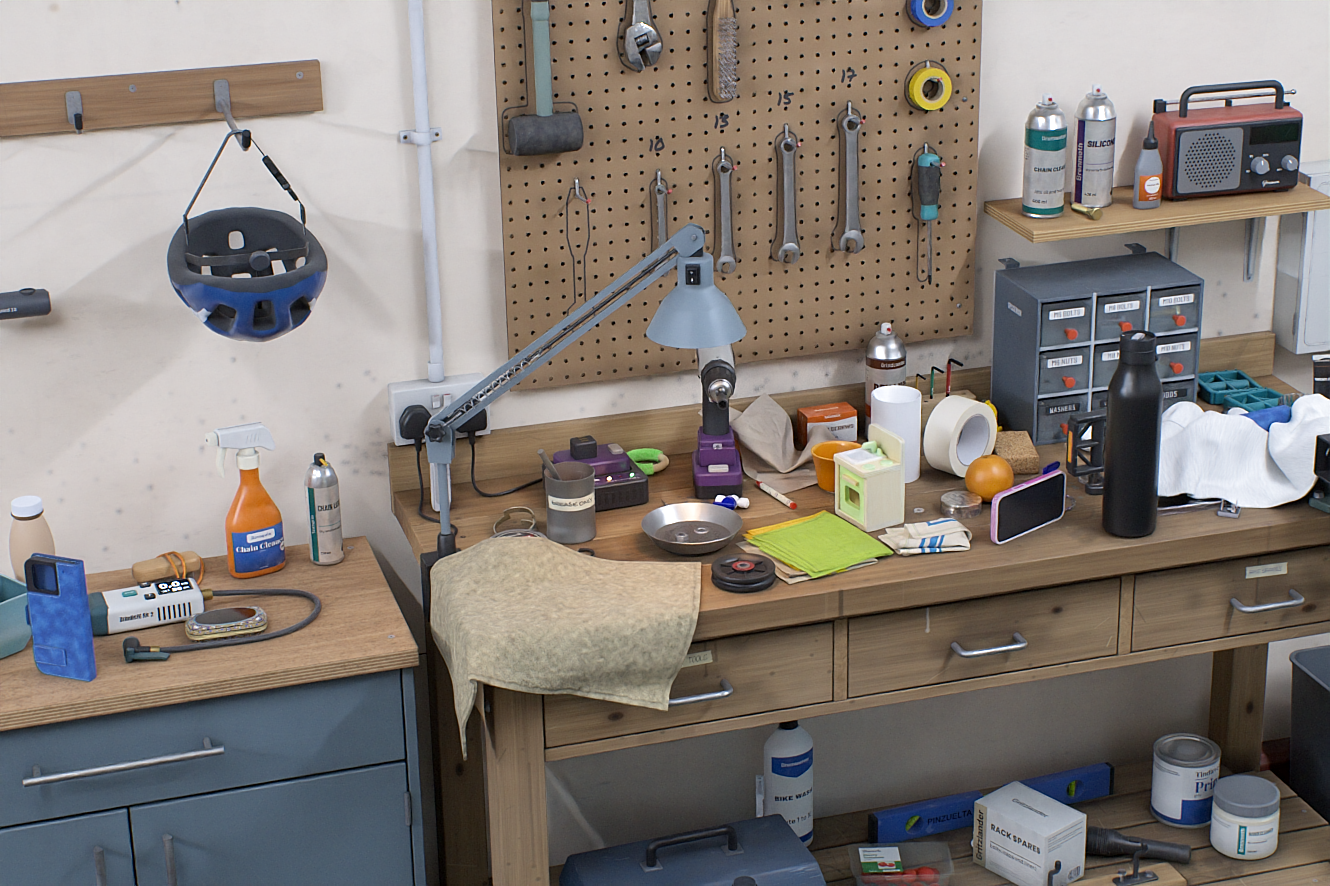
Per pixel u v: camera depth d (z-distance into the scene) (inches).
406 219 139.75
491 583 130.47
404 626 131.48
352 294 140.32
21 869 127.48
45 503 139.16
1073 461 140.18
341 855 132.85
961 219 149.26
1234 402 152.87
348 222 138.79
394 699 130.57
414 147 138.44
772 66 142.14
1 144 131.63
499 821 130.15
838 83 143.75
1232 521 137.63
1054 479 137.06
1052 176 145.41
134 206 134.86
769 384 150.35
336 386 141.94
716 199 143.95
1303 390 162.39
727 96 140.40
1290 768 167.94
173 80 132.44
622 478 140.89
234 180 136.02
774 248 146.16
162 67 132.74
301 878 132.60
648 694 128.54
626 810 157.83
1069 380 146.87
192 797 129.15
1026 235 144.92
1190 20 150.45
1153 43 150.23
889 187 147.06
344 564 139.23
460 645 126.15
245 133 124.55
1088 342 147.44
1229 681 162.84
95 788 127.15
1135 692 166.81
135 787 127.81
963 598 134.24
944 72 144.61
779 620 129.65
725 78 140.24
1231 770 165.11
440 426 130.71
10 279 134.23
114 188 134.20
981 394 153.93
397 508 143.55
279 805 130.68
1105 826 157.69
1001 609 135.24
